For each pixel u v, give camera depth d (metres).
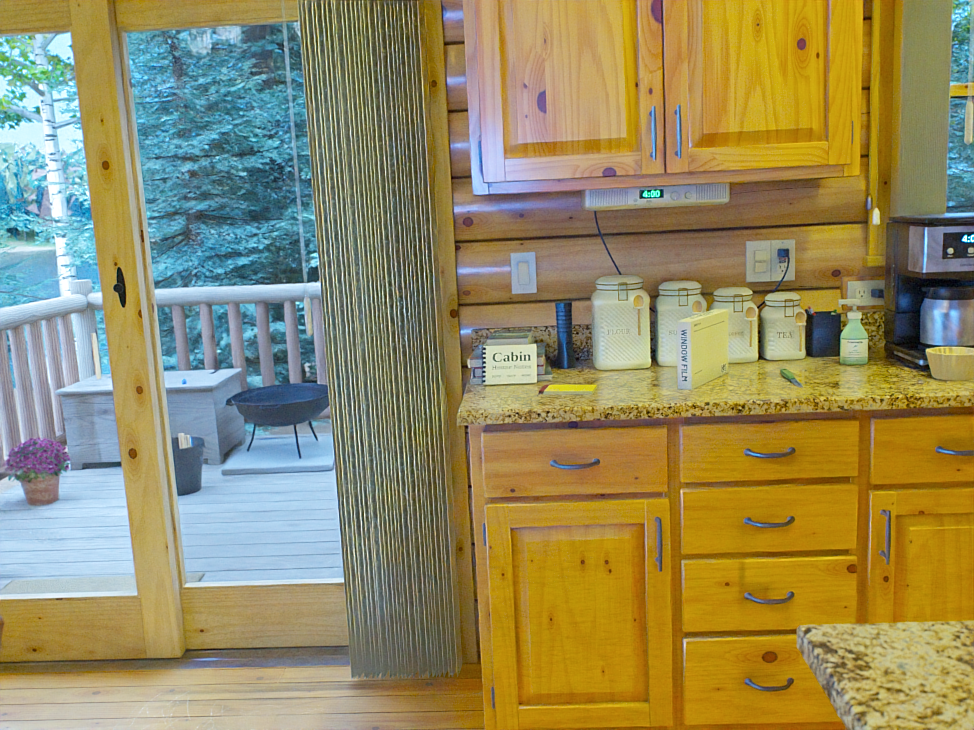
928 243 2.186
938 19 2.376
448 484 2.637
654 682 2.190
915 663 0.888
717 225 2.613
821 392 2.077
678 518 2.141
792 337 2.473
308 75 2.448
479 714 2.541
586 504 2.124
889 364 2.359
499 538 2.147
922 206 2.453
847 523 2.104
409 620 2.687
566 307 2.499
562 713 2.214
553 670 2.198
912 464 2.075
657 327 2.494
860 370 2.301
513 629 2.183
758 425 2.075
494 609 2.177
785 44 2.202
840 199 2.571
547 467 2.113
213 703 2.668
